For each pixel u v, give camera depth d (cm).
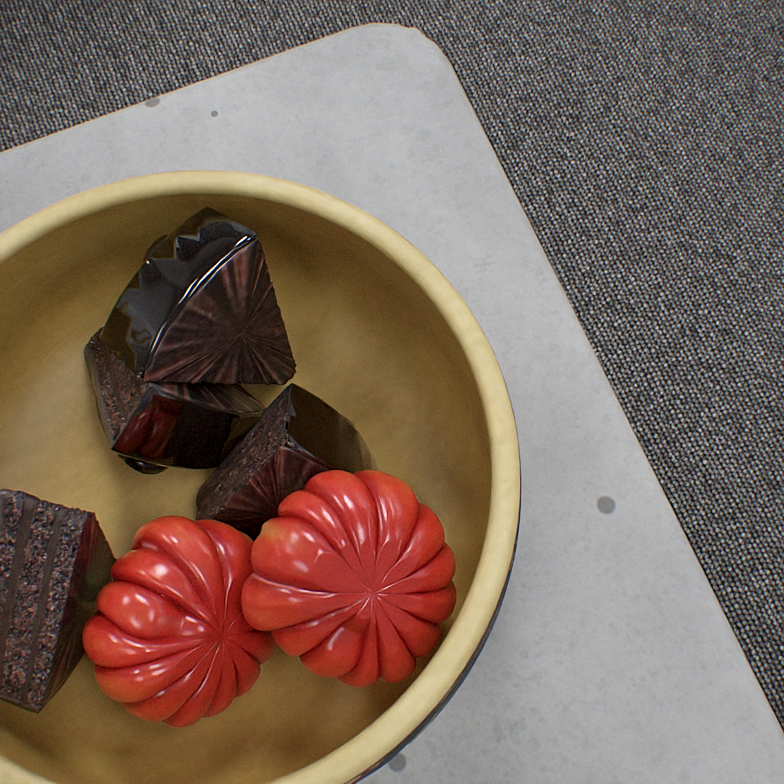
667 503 56.6
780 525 129.9
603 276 140.9
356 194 62.7
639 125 148.0
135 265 55.7
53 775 43.6
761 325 138.2
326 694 51.3
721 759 52.3
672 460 132.8
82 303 55.9
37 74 153.3
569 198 144.7
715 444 133.3
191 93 65.2
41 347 55.7
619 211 143.9
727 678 53.5
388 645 44.0
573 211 144.1
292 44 153.8
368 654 44.2
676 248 141.9
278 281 56.9
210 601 45.9
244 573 47.0
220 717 51.3
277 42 153.9
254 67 65.7
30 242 48.7
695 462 132.6
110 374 52.2
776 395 135.1
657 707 53.2
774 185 144.5
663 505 56.5
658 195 144.5
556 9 154.5
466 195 62.5
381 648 44.2
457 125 64.0
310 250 54.2
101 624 45.3
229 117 64.6
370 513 44.0
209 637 45.8
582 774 52.3
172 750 50.2
